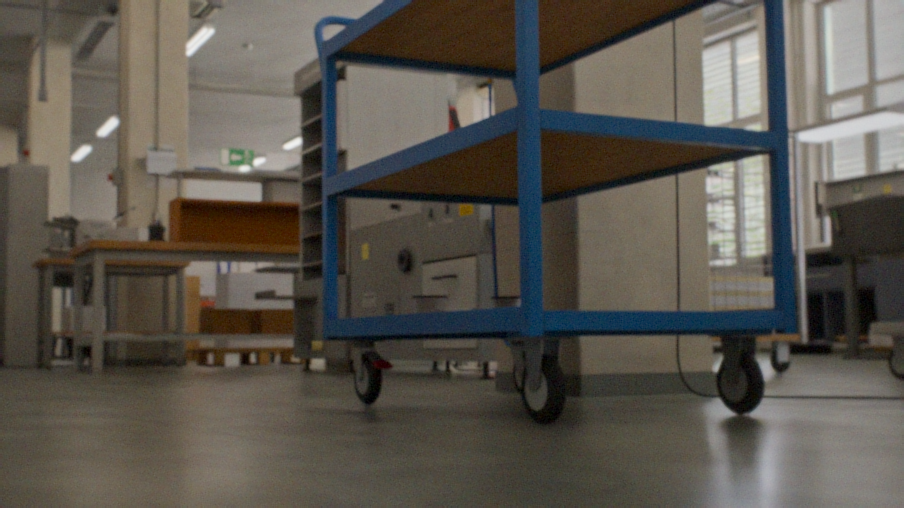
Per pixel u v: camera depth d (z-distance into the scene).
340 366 7.371
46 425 2.135
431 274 4.840
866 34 11.085
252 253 6.643
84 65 15.622
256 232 6.836
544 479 1.195
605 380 2.976
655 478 1.194
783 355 4.906
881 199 7.318
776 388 3.355
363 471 1.290
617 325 1.984
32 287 8.726
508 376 3.270
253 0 12.757
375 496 1.077
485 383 4.020
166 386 4.129
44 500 1.084
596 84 3.042
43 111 14.091
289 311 6.928
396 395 3.171
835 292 9.949
